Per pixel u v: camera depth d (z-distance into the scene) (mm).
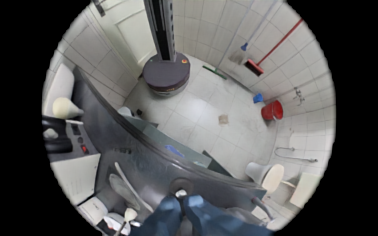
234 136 899
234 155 853
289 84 487
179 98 944
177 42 935
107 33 261
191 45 901
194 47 915
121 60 539
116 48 438
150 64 728
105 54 352
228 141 883
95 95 146
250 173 692
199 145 857
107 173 106
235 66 867
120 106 847
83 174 53
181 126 885
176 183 114
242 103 994
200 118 915
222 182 127
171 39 484
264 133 934
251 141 899
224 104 969
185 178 121
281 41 241
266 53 462
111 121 133
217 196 117
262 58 518
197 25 588
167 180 121
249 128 932
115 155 120
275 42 306
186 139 861
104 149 119
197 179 125
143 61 877
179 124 888
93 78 360
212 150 853
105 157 115
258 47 472
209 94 980
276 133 952
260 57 547
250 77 860
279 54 363
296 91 420
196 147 851
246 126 935
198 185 122
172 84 695
